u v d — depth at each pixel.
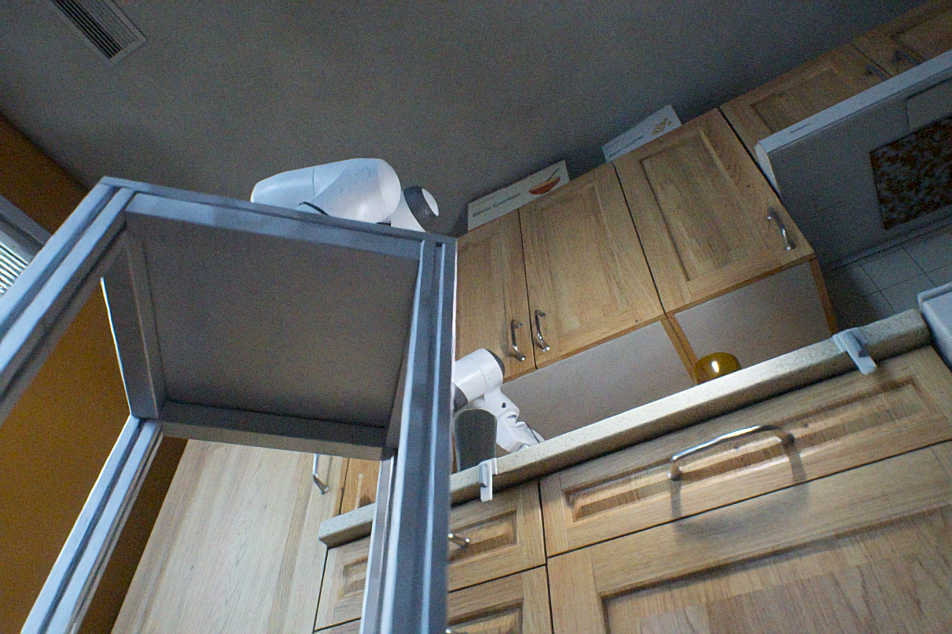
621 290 1.678
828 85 1.772
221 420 0.910
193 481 1.643
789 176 1.588
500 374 1.469
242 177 2.411
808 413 0.900
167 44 2.083
